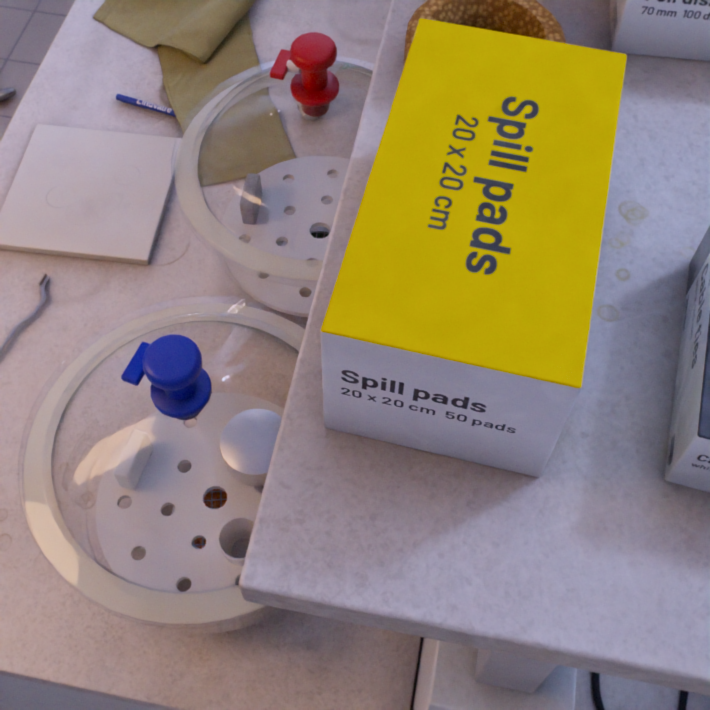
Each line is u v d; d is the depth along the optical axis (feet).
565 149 1.567
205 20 4.269
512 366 1.344
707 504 1.583
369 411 1.553
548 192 1.517
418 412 1.512
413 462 1.620
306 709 2.796
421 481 1.601
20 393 3.353
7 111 8.158
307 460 1.620
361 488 1.594
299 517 1.565
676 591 1.504
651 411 1.676
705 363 1.522
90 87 4.172
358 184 1.952
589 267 1.438
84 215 3.736
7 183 3.872
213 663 2.864
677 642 1.462
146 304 3.560
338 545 1.540
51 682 2.850
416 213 1.492
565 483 1.602
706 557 1.535
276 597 1.515
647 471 1.615
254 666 2.860
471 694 2.011
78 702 3.175
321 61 2.640
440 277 1.426
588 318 1.389
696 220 1.909
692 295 1.743
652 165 1.987
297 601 1.510
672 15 2.061
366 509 1.574
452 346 1.361
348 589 1.502
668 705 2.810
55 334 3.486
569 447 1.637
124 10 4.431
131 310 3.545
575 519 1.567
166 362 2.106
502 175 1.536
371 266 1.436
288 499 1.582
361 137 2.023
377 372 1.435
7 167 3.919
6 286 3.599
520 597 1.497
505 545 1.543
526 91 1.639
